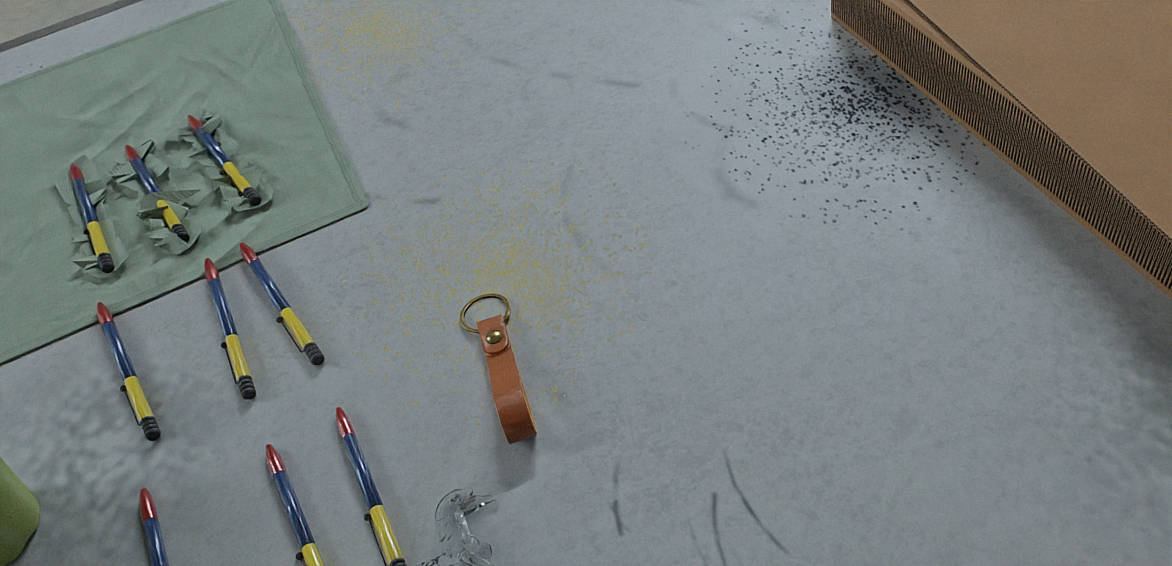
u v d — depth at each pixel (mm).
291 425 655
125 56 915
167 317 722
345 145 816
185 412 670
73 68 912
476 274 719
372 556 593
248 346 699
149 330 716
